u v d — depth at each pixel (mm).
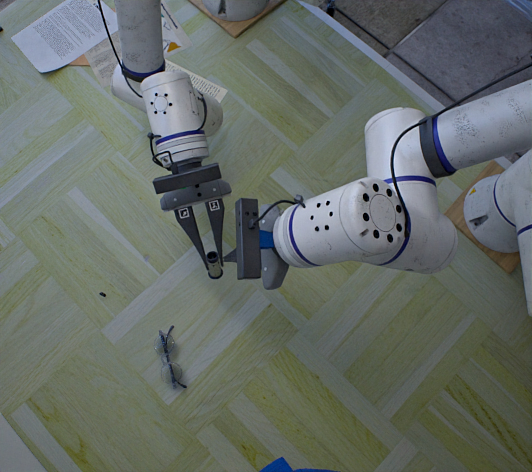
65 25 1255
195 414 976
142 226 1093
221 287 1055
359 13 2243
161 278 1058
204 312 1038
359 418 979
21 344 1010
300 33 1259
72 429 962
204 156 882
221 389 992
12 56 1228
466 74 2154
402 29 2221
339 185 1132
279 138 1166
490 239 1052
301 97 1201
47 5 1281
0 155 1141
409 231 597
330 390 995
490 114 567
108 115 1177
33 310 1032
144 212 1103
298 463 952
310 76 1220
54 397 979
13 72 1213
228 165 1142
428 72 2151
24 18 1268
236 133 1168
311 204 606
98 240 1081
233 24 1251
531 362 1017
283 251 649
